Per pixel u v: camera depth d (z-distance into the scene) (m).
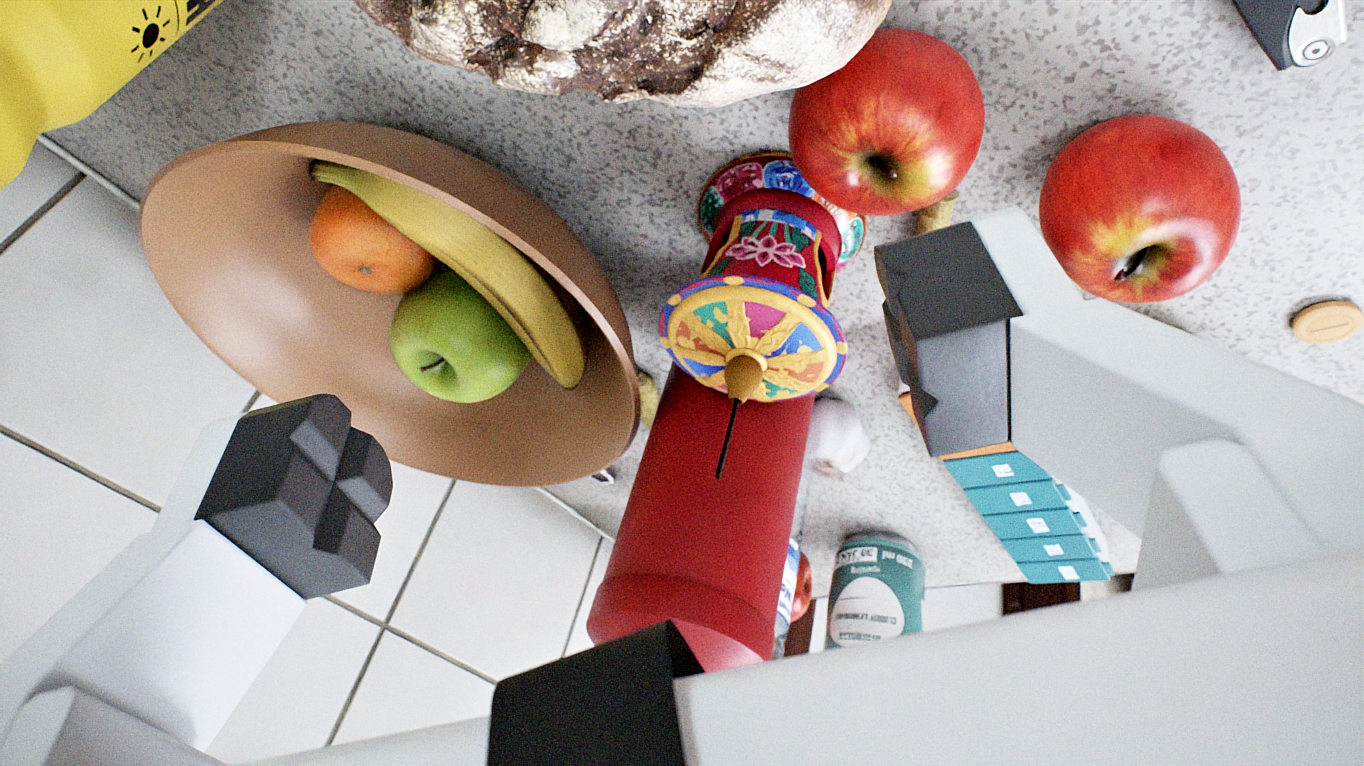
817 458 0.461
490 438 0.494
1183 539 0.054
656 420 0.395
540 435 0.480
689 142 0.363
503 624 0.613
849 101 0.269
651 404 0.507
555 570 0.663
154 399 0.477
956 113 0.267
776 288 0.307
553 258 0.322
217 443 0.090
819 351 0.322
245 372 0.454
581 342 0.411
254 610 0.088
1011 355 0.072
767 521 0.350
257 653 0.089
